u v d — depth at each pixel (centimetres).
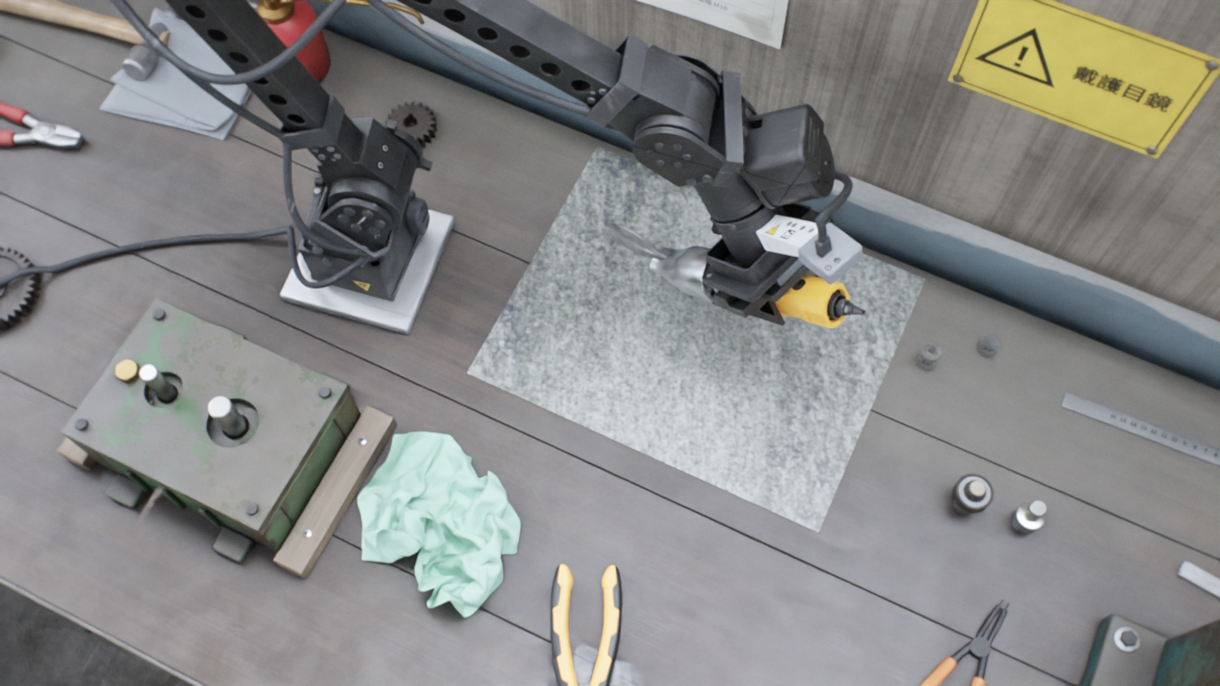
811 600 112.7
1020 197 106.3
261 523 107.0
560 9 113.2
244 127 134.6
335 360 122.9
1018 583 113.2
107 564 114.4
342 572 114.0
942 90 99.1
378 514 114.6
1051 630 111.4
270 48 96.3
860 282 126.1
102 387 112.4
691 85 93.9
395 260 121.9
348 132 106.1
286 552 112.6
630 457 118.5
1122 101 91.2
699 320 124.4
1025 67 92.7
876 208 123.4
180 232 129.1
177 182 131.7
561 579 111.3
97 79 137.3
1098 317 122.1
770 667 110.2
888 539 115.0
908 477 117.5
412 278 125.3
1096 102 92.5
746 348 123.1
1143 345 122.7
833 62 102.2
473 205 130.3
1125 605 112.3
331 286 125.0
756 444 118.8
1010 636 111.2
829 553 114.5
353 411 116.5
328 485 115.2
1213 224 98.2
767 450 118.6
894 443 118.9
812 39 101.0
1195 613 112.0
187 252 128.1
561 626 109.5
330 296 124.5
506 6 86.9
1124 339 123.3
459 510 115.0
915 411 120.3
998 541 114.9
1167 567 113.8
